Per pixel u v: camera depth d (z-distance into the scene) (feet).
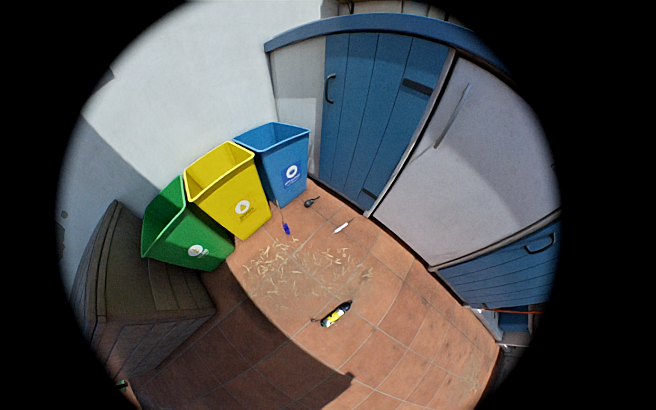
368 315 1.524
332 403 0.667
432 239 1.397
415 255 1.968
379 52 0.364
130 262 0.478
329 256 2.050
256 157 1.477
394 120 0.850
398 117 0.796
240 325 1.427
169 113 0.632
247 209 1.742
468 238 0.841
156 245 0.734
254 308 1.602
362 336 1.348
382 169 1.412
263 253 2.072
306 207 2.533
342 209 2.508
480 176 0.467
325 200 2.619
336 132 1.486
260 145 2.137
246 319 1.493
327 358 1.189
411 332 1.231
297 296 1.732
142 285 0.505
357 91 0.844
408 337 1.193
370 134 1.179
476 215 0.656
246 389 0.761
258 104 1.536
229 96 1.094
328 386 0.887
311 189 2.774
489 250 0.575
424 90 0.416
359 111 1.035
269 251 2.092
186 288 1.158
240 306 1.596
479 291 0.749
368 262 1.973
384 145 1.156
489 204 0.471
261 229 2.298
